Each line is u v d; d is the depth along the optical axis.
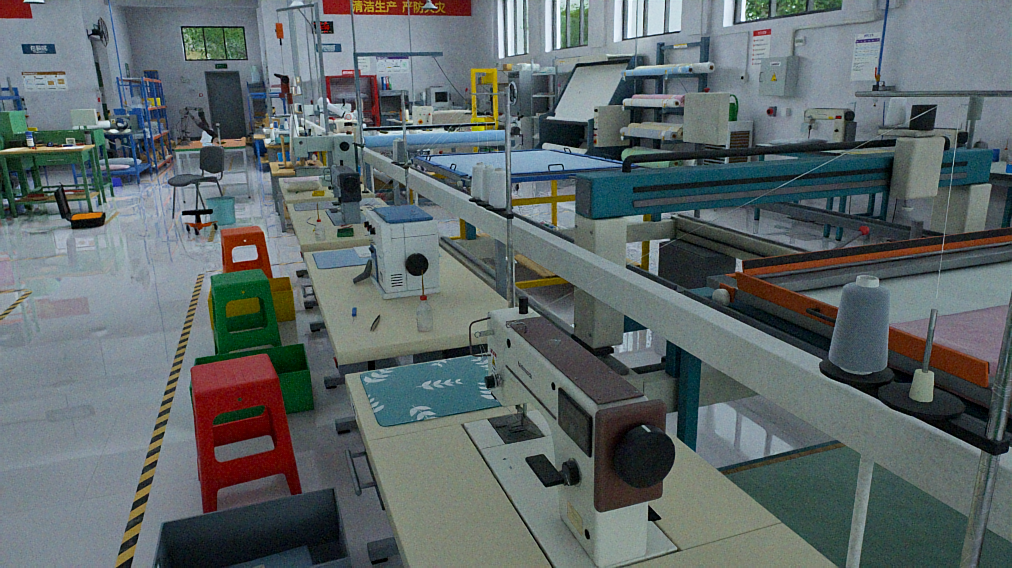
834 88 6.727
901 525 1.852
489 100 15.244
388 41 16.404
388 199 9.067
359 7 15.993
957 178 2.570
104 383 3.449
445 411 1.394
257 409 3.016
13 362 3.753
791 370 1.005
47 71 14.268
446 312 2.021
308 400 3.085
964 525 1.846
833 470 2.119
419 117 11.658
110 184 9.778
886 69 6.156
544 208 8.121
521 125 13.104
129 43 19.713
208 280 5.318
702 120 4.385
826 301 1.836
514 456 1.220
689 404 2.058
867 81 6.359
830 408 0.941
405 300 2.146
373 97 16.611
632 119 9.988
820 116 6.456
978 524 0.675
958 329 1.557
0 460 2.737
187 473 2.610
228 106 21.339
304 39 15.771
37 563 2.125
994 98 5.291
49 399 3.281
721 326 1.157
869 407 0.879
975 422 1.197
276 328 3.631
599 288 1.566
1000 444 0.646
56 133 8.965
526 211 7.952
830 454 2.217
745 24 7.814
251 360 2.489
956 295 1.861
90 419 3.067
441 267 2.533
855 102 6.269
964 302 1.801
